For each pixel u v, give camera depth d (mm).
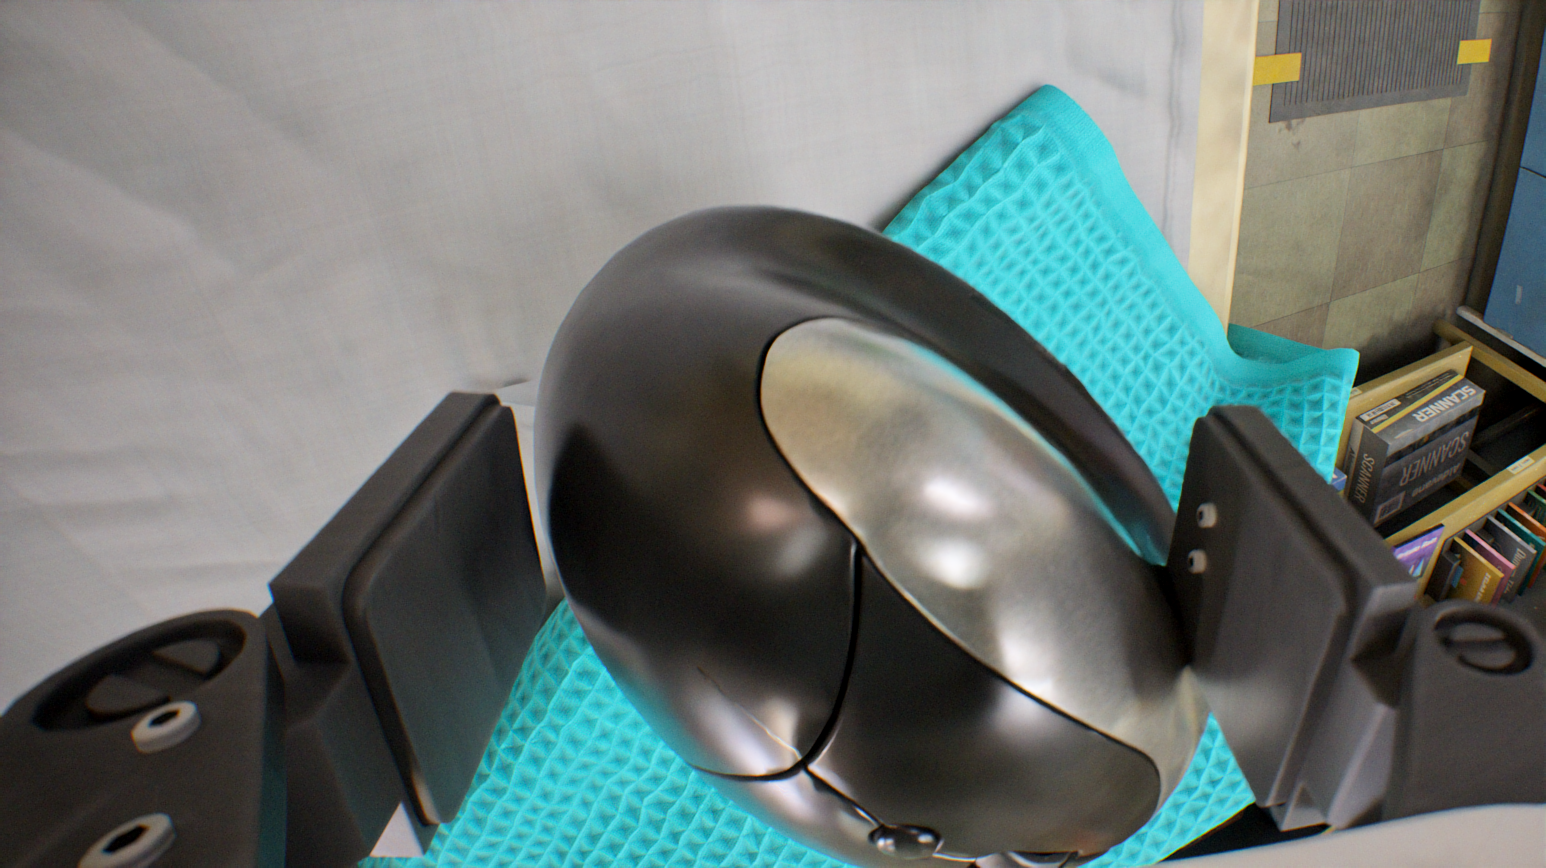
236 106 130
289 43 130
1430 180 1774
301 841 51
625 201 177
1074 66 212
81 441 140
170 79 124
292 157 139
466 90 151
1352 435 1812
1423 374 1861
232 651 51
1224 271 269
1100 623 83
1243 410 100
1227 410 100
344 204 148
